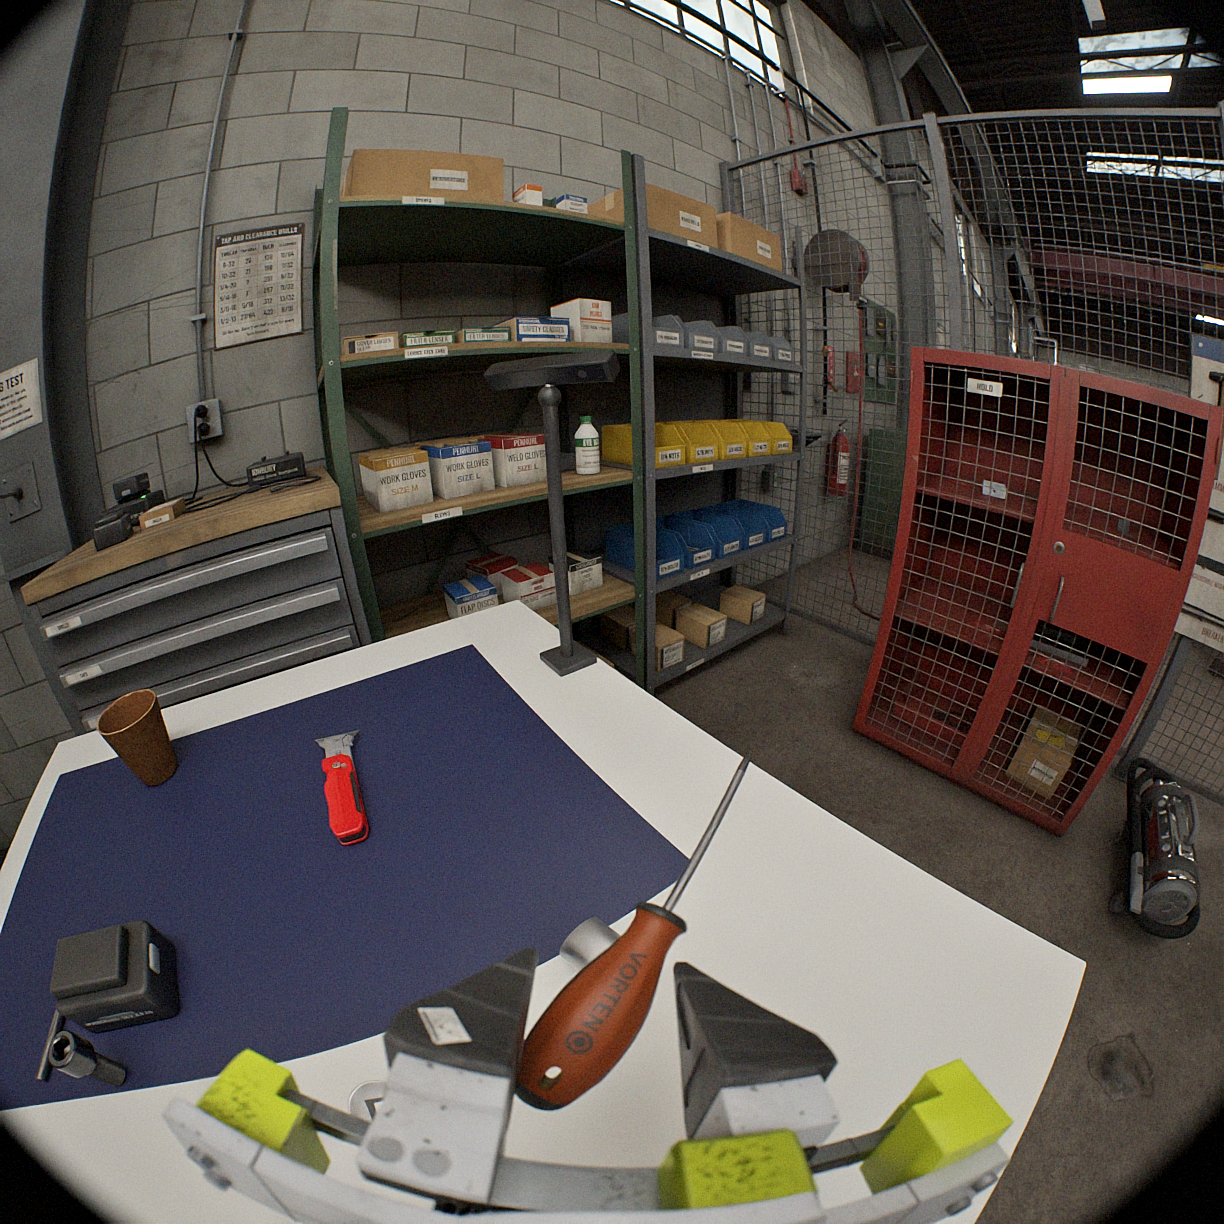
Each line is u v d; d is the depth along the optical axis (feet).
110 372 2.297
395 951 0.852
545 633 2.437
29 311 1.133
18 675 2.102
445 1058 0.178
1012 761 3.488
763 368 5.467
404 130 3.058
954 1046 0.478
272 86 1.950
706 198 5.567
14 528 1.537
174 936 0.676
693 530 5.874
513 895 1.051
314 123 2.473
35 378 1.373
